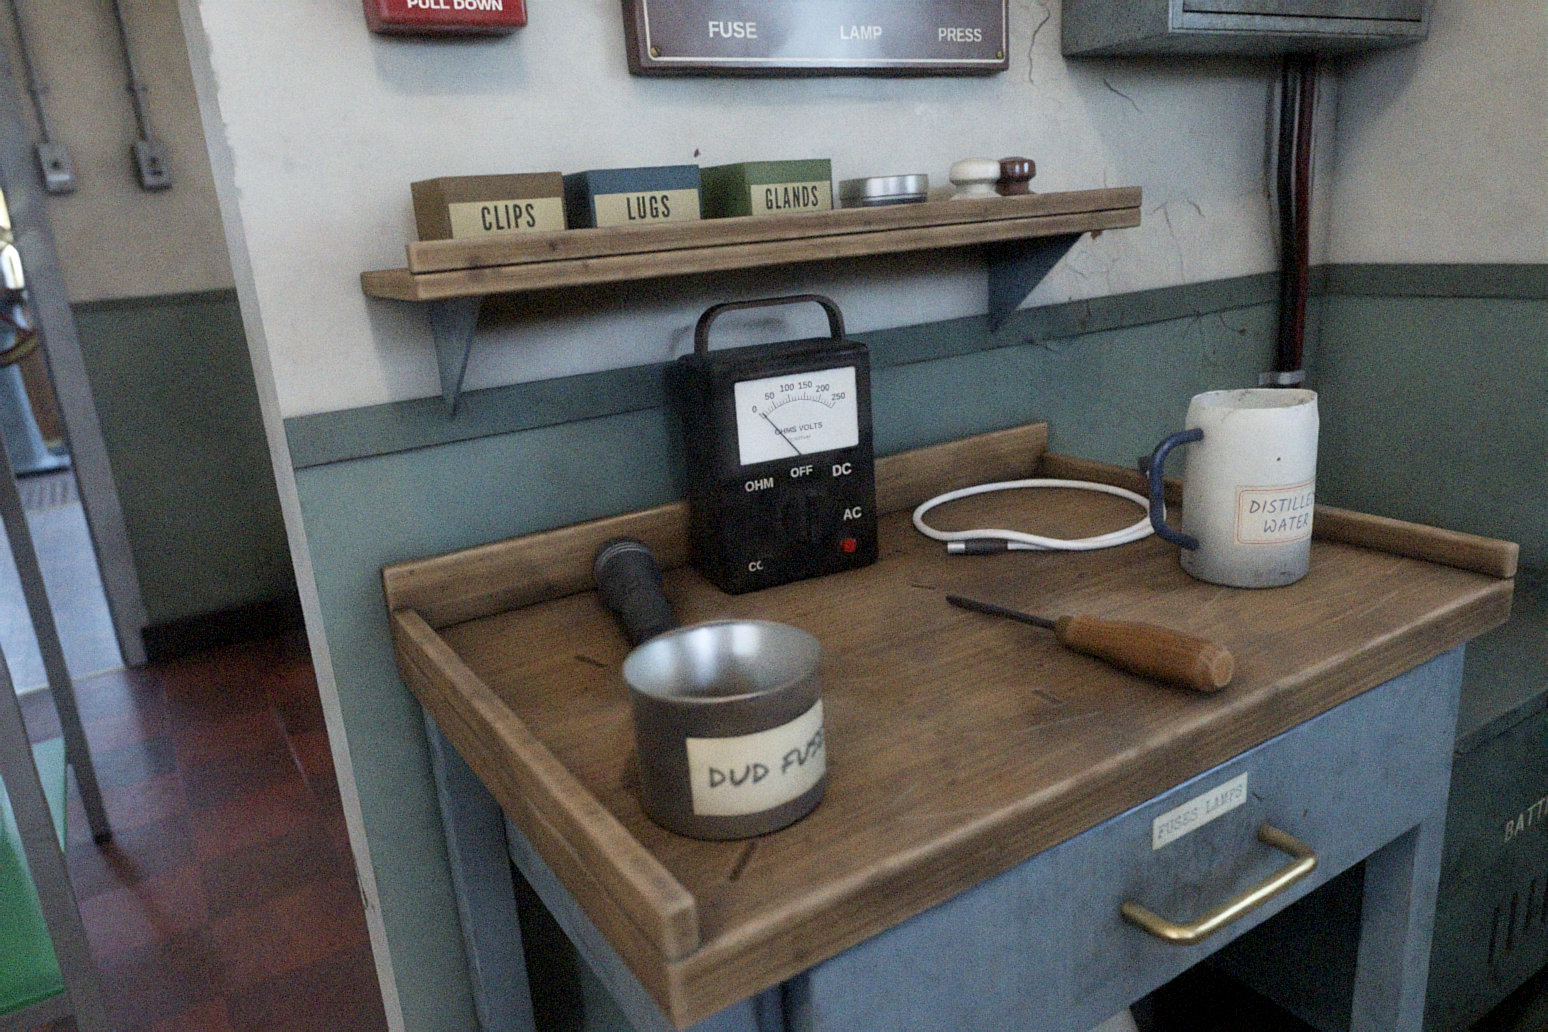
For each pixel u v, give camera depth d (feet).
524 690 2.069
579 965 2.858
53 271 9.171
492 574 2.457
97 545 9.751
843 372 2.468
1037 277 2.969
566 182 2.280
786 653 1.691
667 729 1.491
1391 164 3.719
